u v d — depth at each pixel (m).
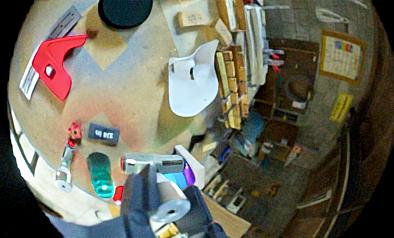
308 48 1.099
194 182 0.245
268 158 2.949
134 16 0.144
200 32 0.277
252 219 1.684
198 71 0.300
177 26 0.227
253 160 2.422
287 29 1.185
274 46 1.462
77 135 0.117
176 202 0.057
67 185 0.056
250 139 0.879
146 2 0.148
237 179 2.757
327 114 1.287
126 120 0.196
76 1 0.065
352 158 0.453
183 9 0.223
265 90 1.988
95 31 0.117
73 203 0.397
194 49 0.277
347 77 0.780
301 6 0.835
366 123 0.472
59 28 0.060
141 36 0.180
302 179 1.981
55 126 0.086
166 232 1.528
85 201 0.562
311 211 0.900
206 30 0.277
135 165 0.091
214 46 0.274
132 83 0.192
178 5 0.210
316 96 1.348
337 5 0.414
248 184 2.538
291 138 1.755
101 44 0.132
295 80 1.504
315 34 0.924
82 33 0.101
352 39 0.480
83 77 0.123
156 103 0.238
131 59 0.179
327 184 1.003
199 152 0.390
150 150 0.247
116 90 0.172
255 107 2.198
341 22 0.511
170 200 0.055
